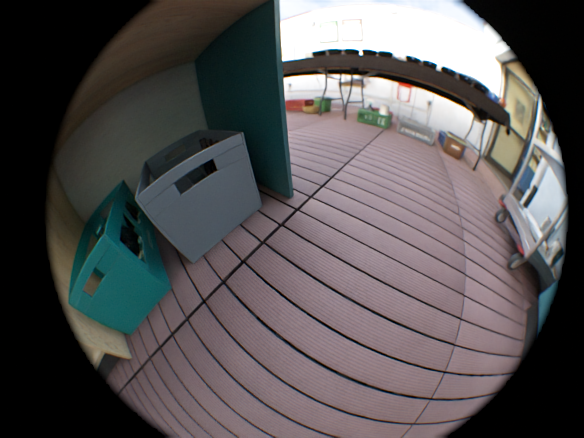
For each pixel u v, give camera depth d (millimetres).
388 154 782
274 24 138
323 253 365
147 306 198
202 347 188
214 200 329
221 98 384
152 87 228
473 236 346
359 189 538
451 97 854
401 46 1158
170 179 215
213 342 203
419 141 1089
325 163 680
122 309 119
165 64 185
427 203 481
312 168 648
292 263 360
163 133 393
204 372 144
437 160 806
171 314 223
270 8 101
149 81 197
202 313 247
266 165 475
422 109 1822
